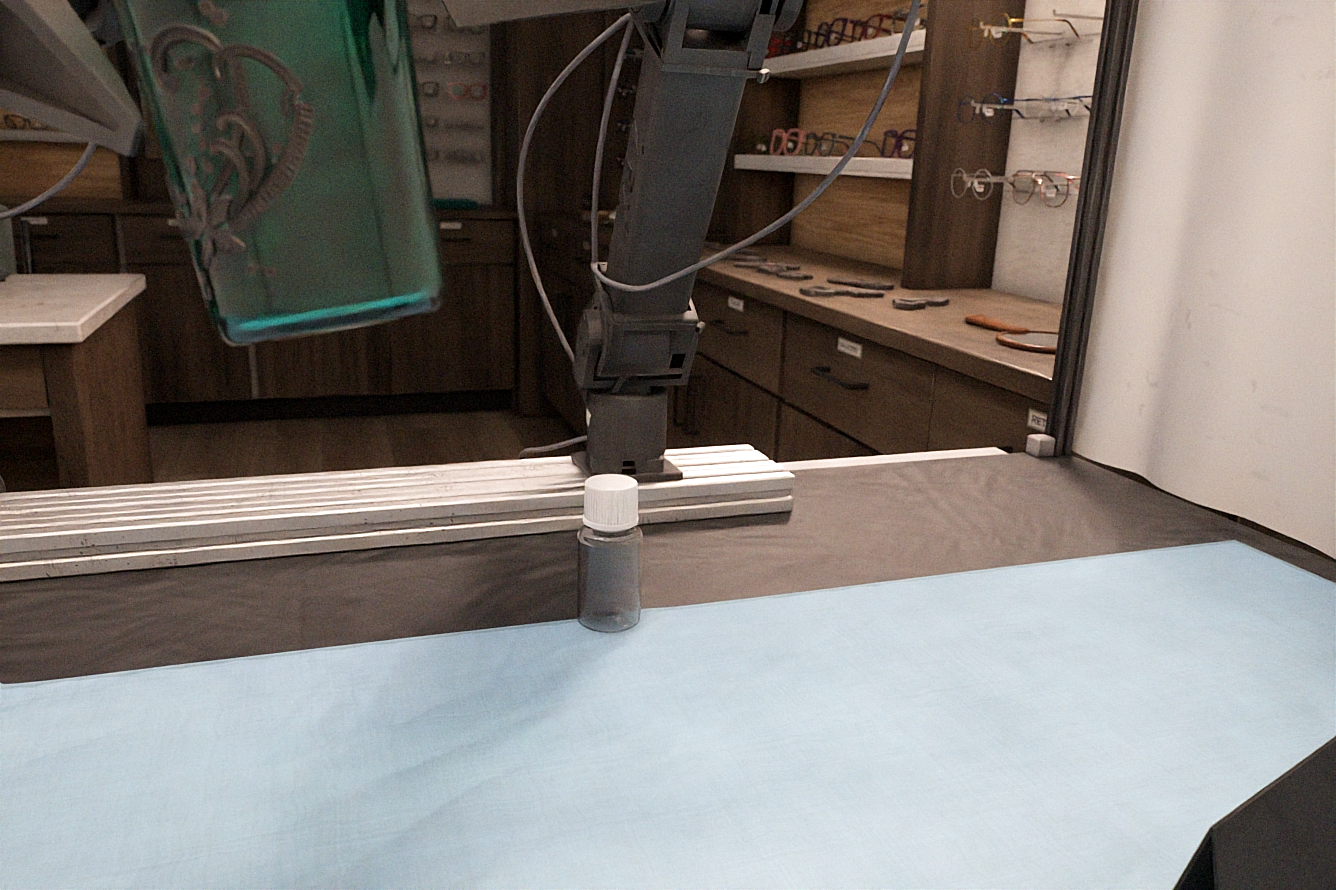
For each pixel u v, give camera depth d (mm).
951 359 1294
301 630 571
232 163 223
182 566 651
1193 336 838
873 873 391
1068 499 844
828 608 621
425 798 427
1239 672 559
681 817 420
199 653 542
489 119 4113
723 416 2124
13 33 253
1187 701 526
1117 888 387
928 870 394
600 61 3725
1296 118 741
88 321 1524
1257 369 789
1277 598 659
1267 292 774
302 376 3757
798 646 571
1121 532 771
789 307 1743
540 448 845
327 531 679
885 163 1916
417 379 3893
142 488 703
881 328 1455
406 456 3459
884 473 897
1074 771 462
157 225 3473
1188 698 529
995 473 908
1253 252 779
